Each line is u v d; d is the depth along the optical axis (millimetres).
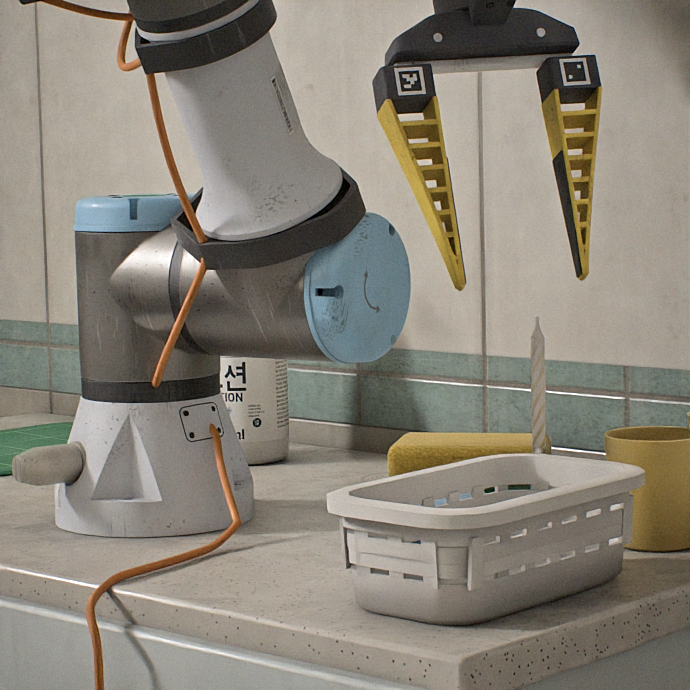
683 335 1371
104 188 1758
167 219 1260
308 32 1579
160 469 1260
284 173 1169
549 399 1451
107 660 1115
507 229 1464
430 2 1494
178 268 1236
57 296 1814
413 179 1267
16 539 1261
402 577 1025
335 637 1010
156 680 1089
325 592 1097
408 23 1510
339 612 1051
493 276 1477
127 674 1104
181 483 1261
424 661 970
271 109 1154
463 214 1490
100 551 1219
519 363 1466
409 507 1010
